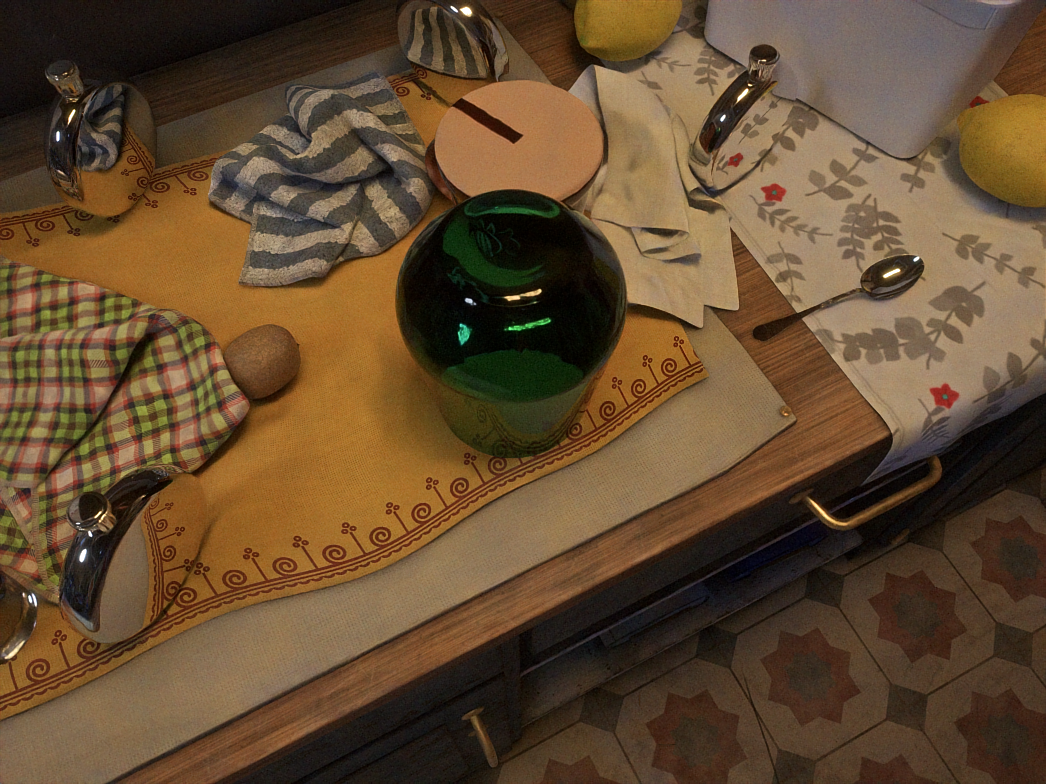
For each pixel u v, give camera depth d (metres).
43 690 0.503
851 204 0.682
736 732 1.294
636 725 1.298
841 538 1.337
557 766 1.272
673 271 0.635
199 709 0.502
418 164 0.653
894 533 1.276
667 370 0.600
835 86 0.692
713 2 0.725
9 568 0.516
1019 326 0.628
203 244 0.651
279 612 0.528
